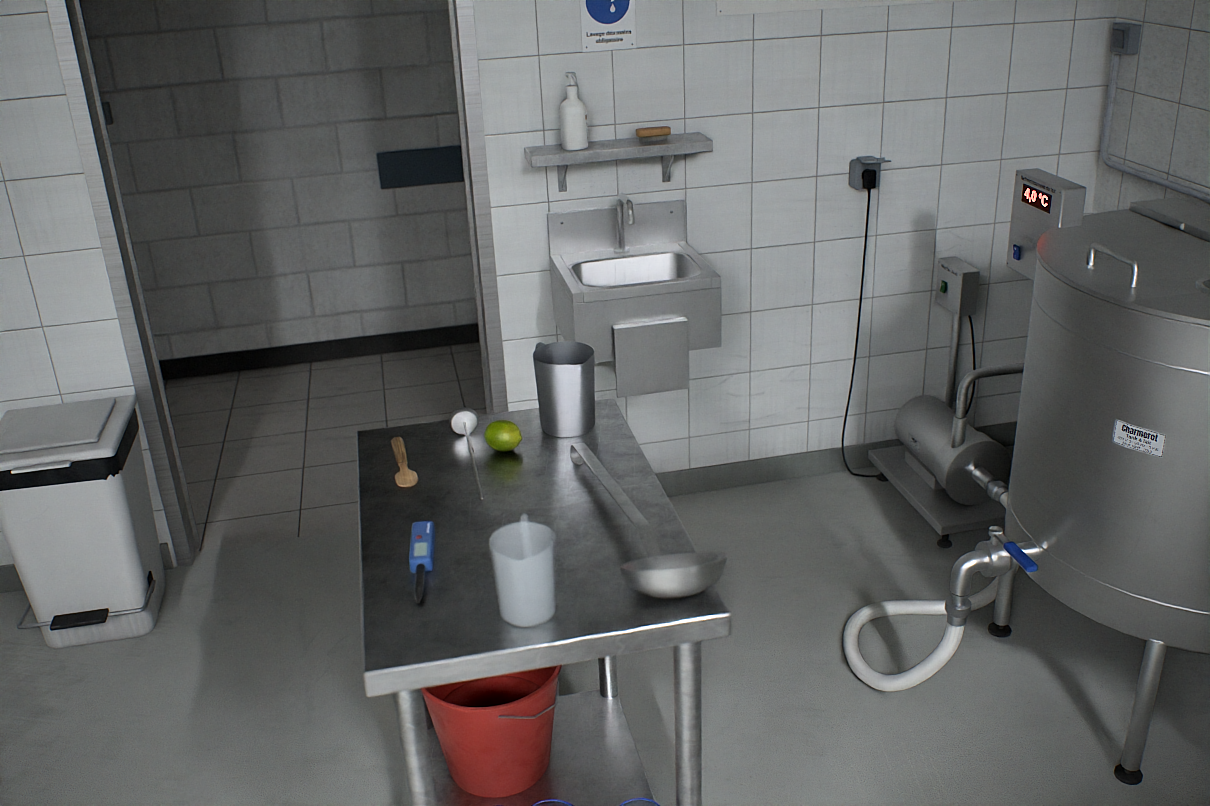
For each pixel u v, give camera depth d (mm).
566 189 3088
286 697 2735
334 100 4340
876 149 3240
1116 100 3286
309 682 2785
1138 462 2101
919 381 3597
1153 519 2116
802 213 3272
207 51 4168
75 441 2747
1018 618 2895
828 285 3386
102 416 2874
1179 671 2667
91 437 2760
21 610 3124
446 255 4688
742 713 2613
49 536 2798
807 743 2510
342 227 4547
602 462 1927
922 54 3152
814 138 3186
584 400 1992
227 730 2631
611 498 1811
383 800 2405
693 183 3164
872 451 3592
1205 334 1938
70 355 2984
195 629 3011
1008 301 3547
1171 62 3031
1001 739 2489
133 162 4271
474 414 2032
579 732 2290
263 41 4197
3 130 2723
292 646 2925
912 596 3008
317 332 4703
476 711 1989
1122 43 3157
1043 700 2600
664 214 3167
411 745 1526
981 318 3551
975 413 3696
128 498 2852
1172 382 2003
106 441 2763
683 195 3172
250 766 2517
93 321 2960
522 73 2940
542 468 1916
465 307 4799
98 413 2893
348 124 4388
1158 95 3102
